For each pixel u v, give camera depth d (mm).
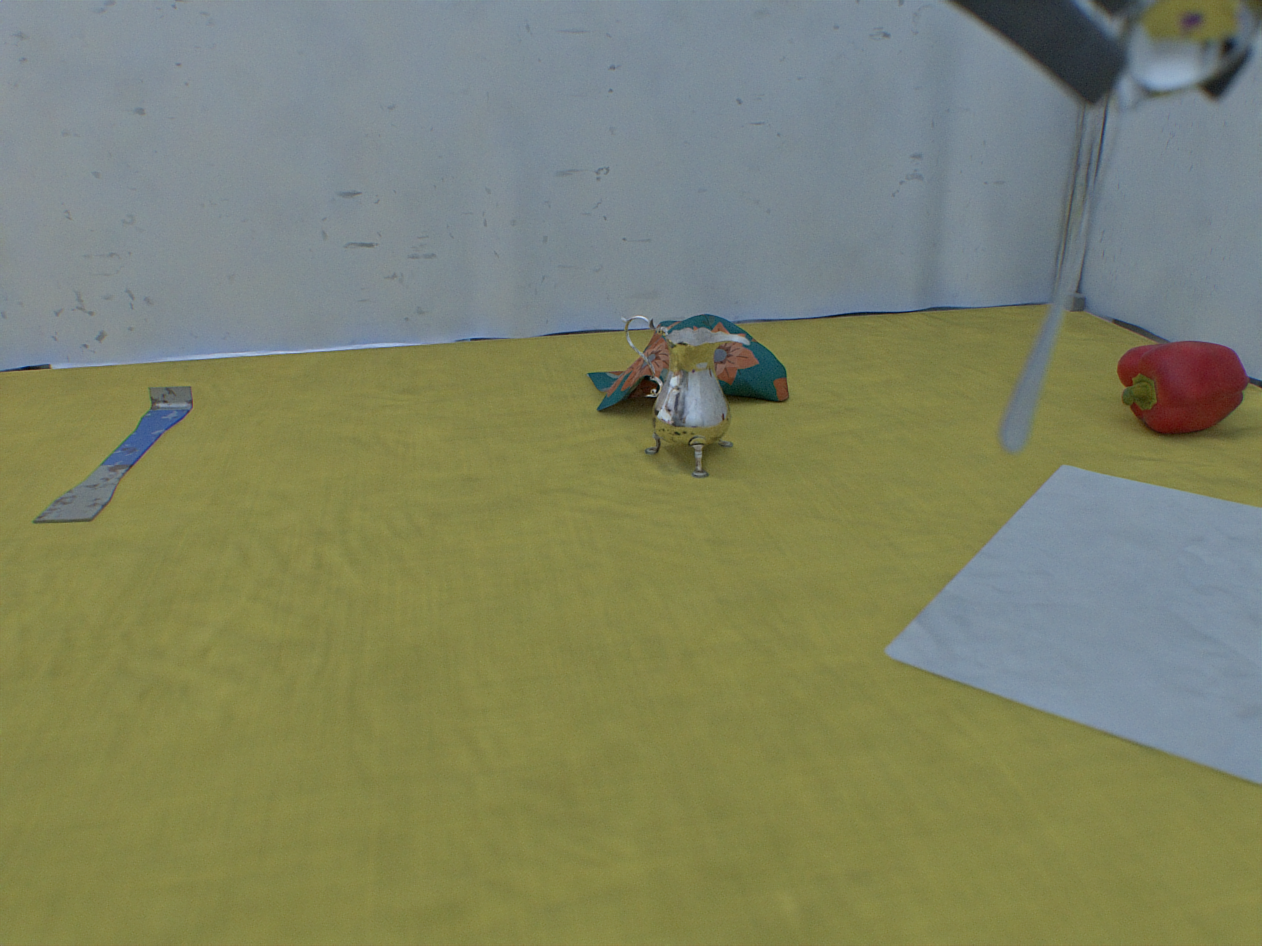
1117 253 1189
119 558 704
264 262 1098
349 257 1115
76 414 964
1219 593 638
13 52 986
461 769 502
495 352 1121
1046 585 650
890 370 1045
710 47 1098
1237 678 557
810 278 1211
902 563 681
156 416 947
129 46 1005
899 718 533
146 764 508
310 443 889
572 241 1152
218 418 948
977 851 448
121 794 489
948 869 438
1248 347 1008
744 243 1188
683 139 1125
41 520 754
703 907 422
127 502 786
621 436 893
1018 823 463
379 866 445
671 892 429
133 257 1074
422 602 645
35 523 755
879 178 1188
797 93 1129
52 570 690
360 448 877
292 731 530
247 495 794
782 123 1141
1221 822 461
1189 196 1073
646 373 897
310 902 427
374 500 782
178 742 523
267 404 981
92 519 757
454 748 516
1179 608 623
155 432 911
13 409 979
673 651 592
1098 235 1210
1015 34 326
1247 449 846
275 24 1014
